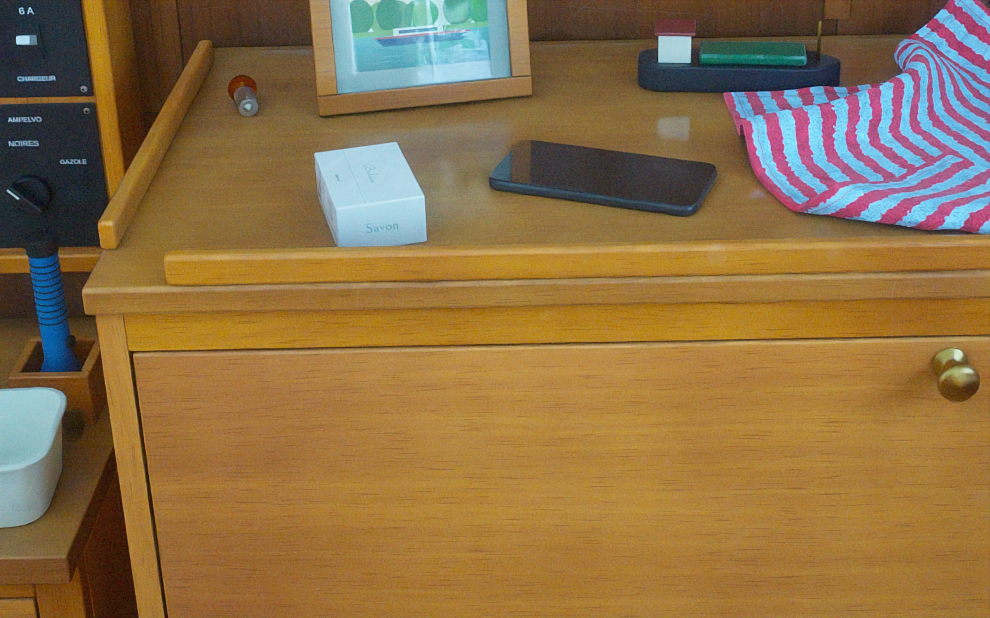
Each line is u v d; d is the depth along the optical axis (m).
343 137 1.210
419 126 1.227
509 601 1.105
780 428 1.054
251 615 1.108
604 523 1.081
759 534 1.086
